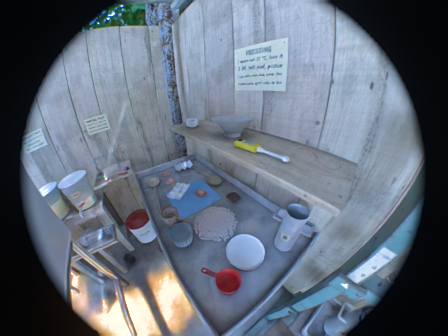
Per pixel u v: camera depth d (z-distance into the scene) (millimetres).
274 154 422
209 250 609
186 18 760
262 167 383
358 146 370
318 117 451
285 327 572
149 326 756
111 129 1092
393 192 303
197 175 1170
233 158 460
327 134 448
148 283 1085
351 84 316
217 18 578
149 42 940
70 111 797
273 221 735
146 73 1068
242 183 953
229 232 693
